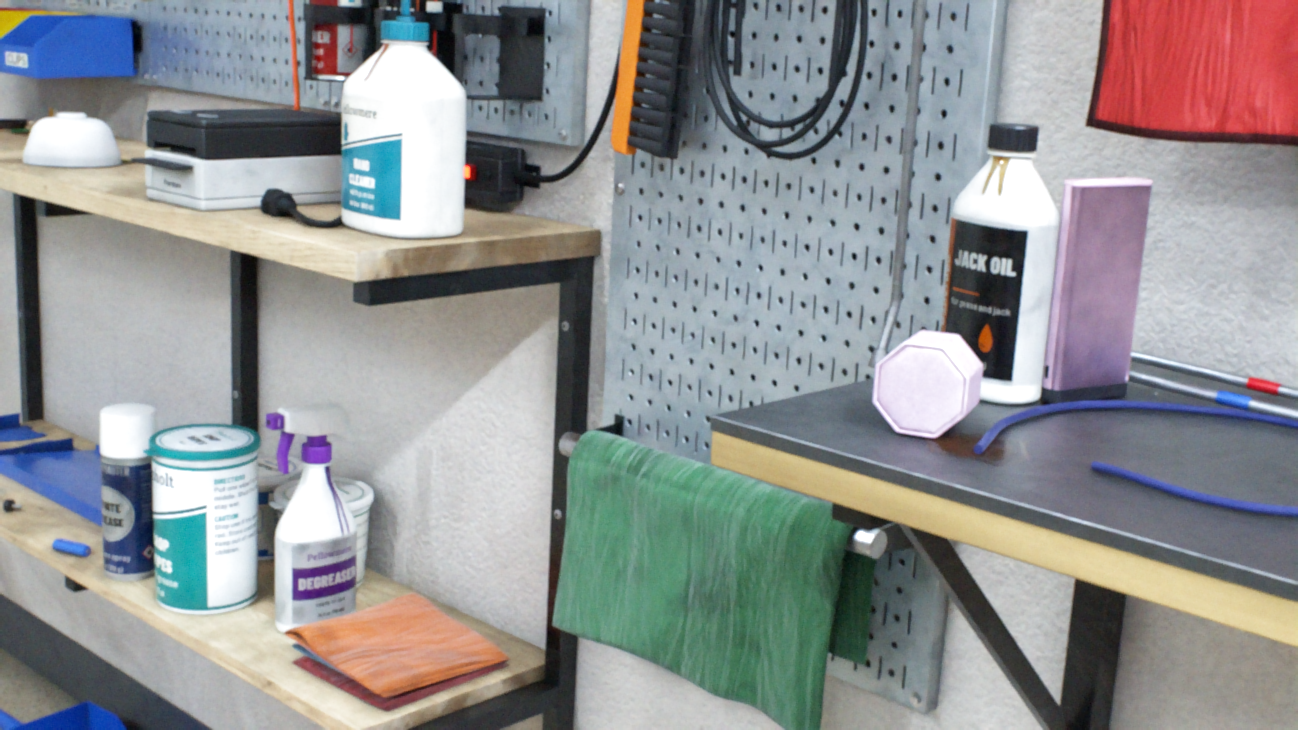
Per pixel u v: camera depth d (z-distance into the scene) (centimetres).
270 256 145.1
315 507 169.6
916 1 123.0
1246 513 82.0
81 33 204.3
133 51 212.1
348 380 190.8
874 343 133.7
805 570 130.7
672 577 142.2
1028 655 129.4
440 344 177.6
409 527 186.0
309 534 169.1
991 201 100.9
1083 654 122.0
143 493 183.0
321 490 170.2
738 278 143.3
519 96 159.8
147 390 225.2
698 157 144.8
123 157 196.6
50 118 185.7
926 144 127.8
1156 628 121.1
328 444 170.5
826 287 136.5
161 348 220.9
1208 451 93.7
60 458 226.0
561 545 163.8
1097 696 121.9
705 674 140.4
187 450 172.3
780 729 149.4
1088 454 91.7
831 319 136.6
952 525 84.9
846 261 134.7
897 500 87.2
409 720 155.2
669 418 151.6
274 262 198.6
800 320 139.0
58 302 240.8
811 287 137.6
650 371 152.6
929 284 129.2
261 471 193.4
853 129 132.4
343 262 137.4
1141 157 117.1
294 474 192.7
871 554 127.5
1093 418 100.1
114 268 227.3
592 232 156.4
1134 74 105.9
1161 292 117.4
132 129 218.7
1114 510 81.3
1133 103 106.1
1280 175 110.2
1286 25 99.1
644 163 152.2
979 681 133.0
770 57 137.5
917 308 130.3
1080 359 103.0
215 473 172.4
